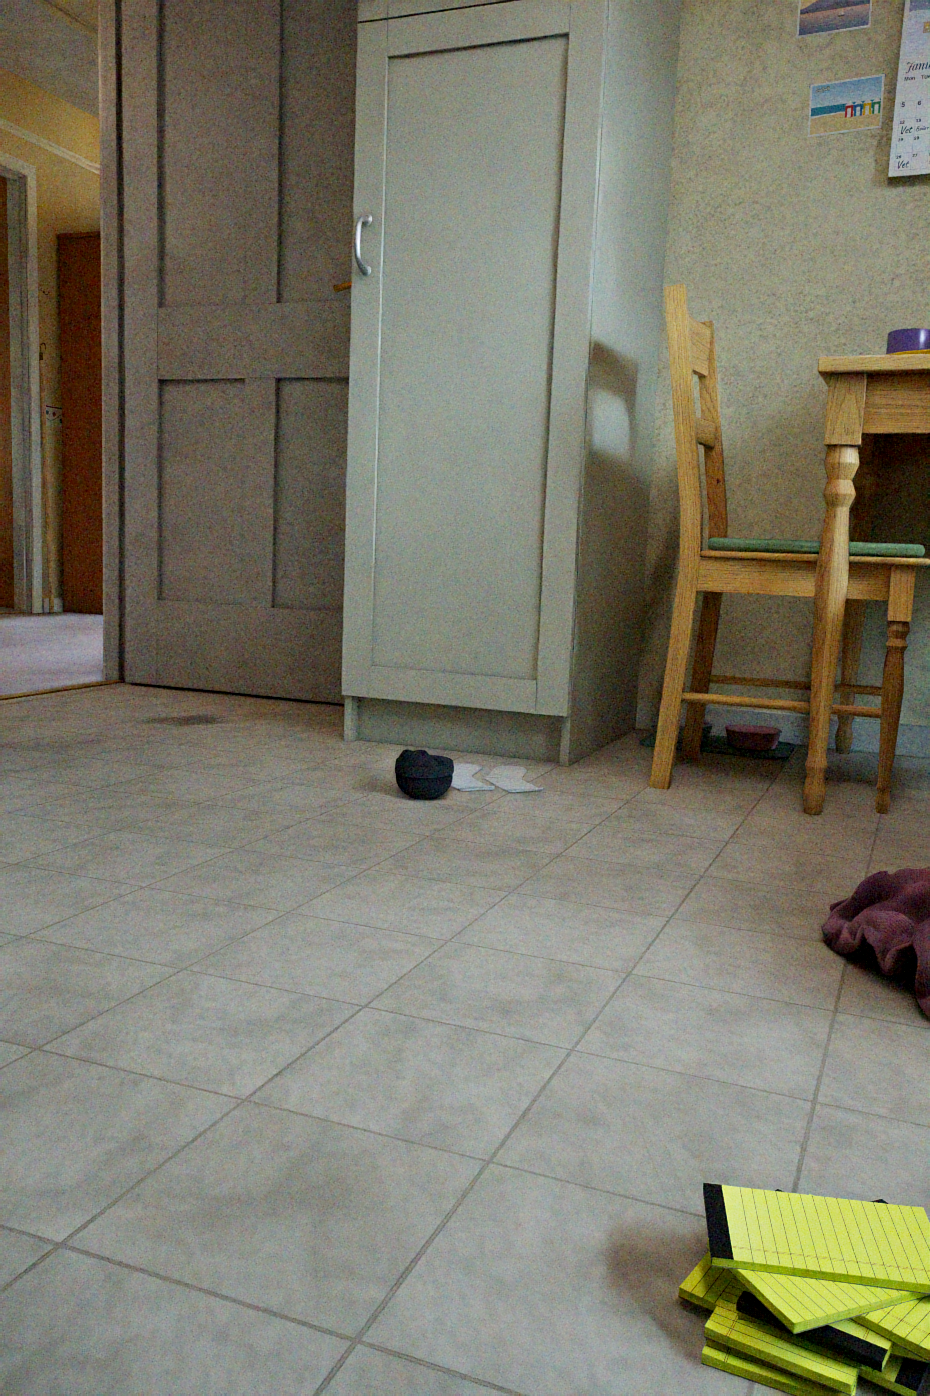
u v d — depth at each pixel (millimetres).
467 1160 815
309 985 1117
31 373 5487
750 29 2537
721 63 2566
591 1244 724
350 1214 745
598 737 2465
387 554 2356
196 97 2940
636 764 2327
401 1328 641
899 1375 608
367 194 2281
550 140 2142
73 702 2846
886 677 1941
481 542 2276
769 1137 865
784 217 2550
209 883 1428
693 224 2623
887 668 1941
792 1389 605
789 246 2552
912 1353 612
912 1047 1035
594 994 1123
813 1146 855
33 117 5396
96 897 1358
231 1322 641
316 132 2826
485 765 2253
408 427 2309
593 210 2118
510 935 1282
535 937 1279
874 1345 605
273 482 2960
